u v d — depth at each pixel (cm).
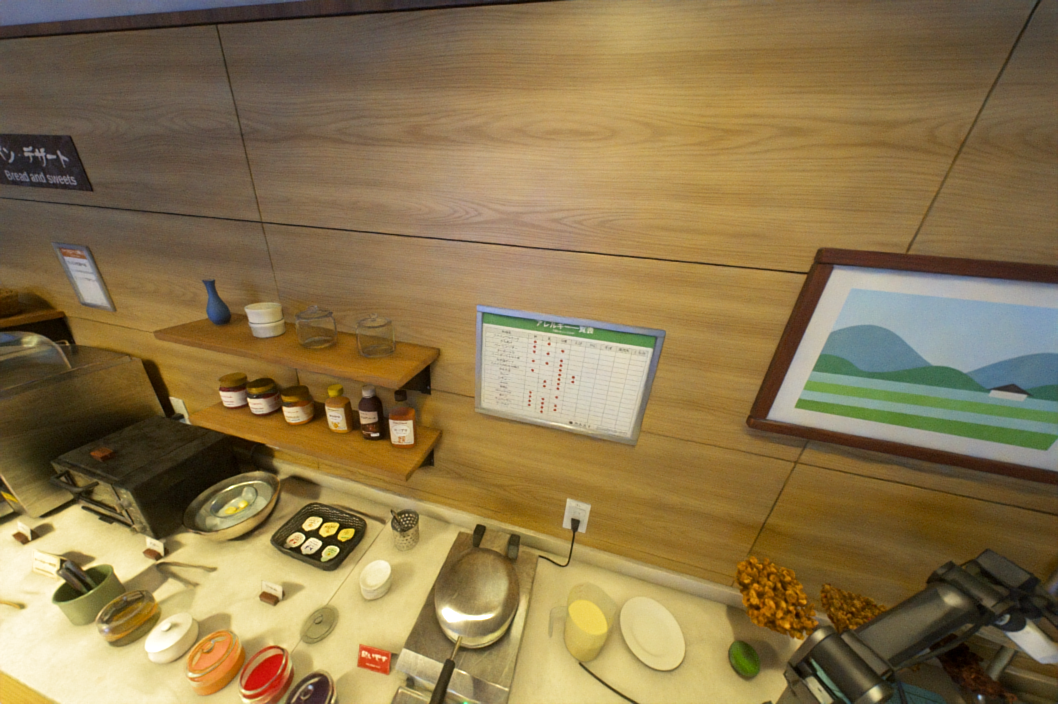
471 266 77.4
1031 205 50.4
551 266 72.6
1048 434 59.6
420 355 82.9
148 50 78.1
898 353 60.9
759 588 69.4
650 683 76.8
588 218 67.1
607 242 67.9
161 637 73.0
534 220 69.9
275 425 95.7
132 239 103.0
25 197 108.6
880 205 54.9
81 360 115.5
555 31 57.3
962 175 51.1
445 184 71.9
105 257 109.4
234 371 114.2
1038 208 50.3
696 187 60.5
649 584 97.8
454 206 73.2
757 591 69.0
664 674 78.5
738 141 56.5
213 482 110.5
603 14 54.9
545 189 67.1
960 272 53.7
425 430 98.2
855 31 48.4
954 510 69.9
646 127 59.1
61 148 96.1
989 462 62.9
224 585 89.9
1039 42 44.5
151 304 112.3
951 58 47.0
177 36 75.1
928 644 48.9
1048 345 55.0
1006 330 55.7
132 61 80.3
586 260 70.2
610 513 94.5
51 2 80.0
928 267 54.5
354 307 90.7
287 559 97.5
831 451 71.9
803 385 67.2
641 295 70.0
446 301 82.6
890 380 62.9
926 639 49.1
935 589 54.0
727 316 67.2
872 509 74.4
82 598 76.9
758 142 55.9
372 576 90.2
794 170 56.0
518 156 66.2
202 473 106.8
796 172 56.0
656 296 69.3
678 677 78.1
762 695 76.1
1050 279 51.3
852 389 65.1
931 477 68.6
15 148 100.9
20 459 97.2
